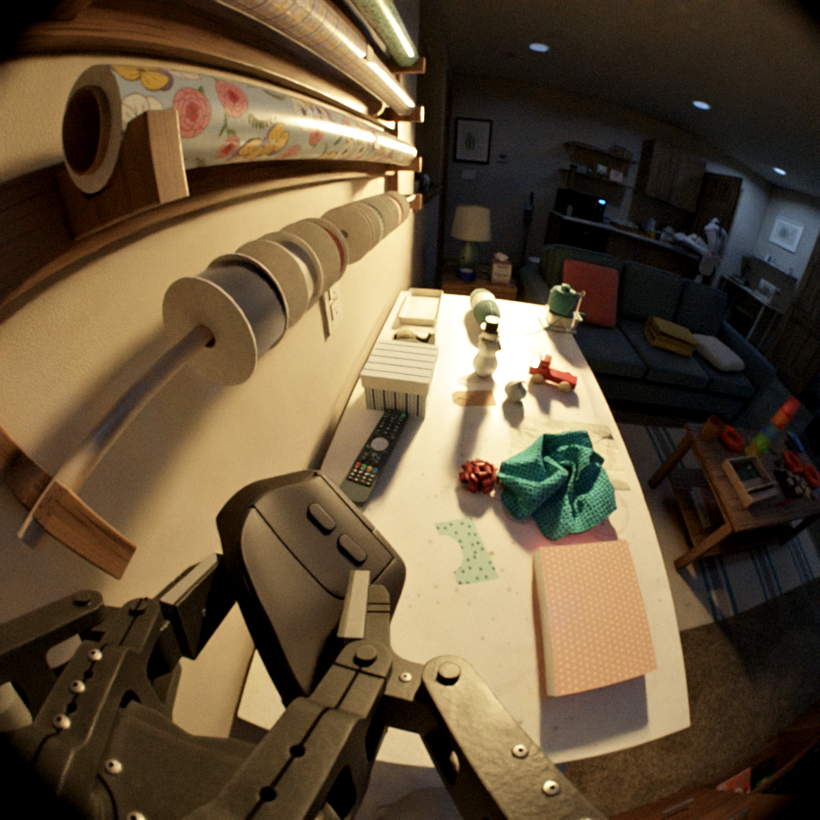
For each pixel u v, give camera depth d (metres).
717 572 0.903
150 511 0.168
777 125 0.763
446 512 0.449
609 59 1.198
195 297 0.131
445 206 3.267
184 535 0.203
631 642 0.259
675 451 1.150
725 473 0.852
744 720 0.351
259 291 0.153
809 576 0.691
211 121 0.090
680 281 1.642
